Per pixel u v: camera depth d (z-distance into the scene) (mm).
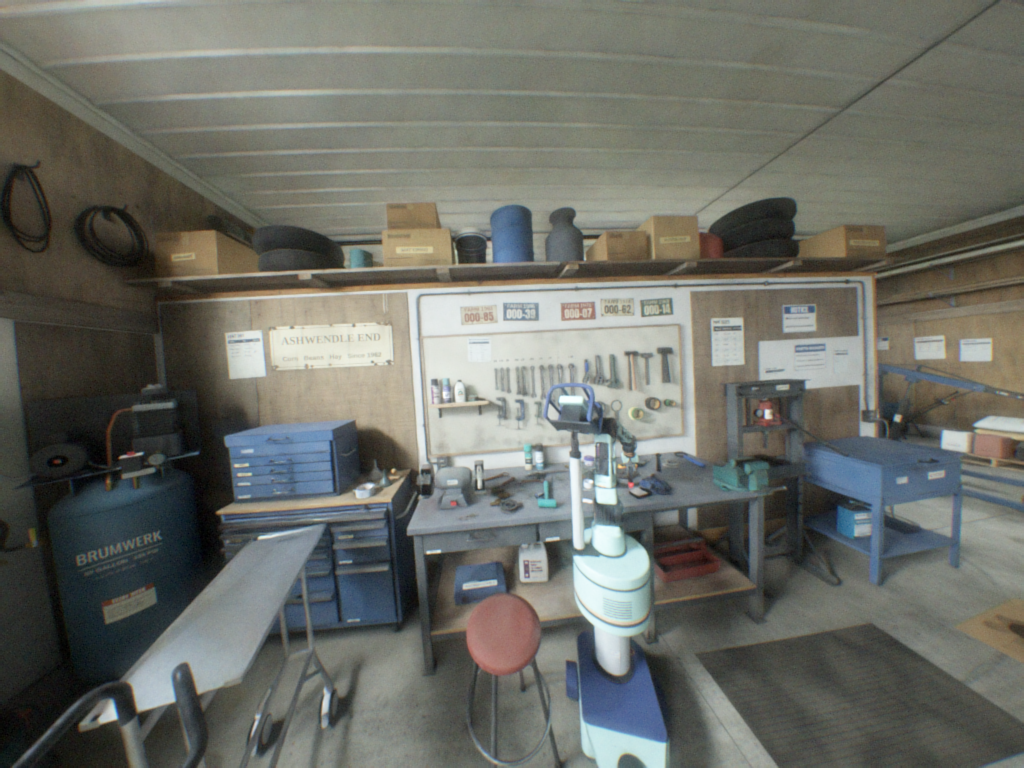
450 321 1998
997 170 2519
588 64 1541
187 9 1157
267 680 1354
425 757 1049
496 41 1403
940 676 1132
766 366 2203
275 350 1896
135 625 1224
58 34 1170
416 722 1166
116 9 1112
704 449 2169
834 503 2279
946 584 1592
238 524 1419
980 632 1285
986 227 3482
